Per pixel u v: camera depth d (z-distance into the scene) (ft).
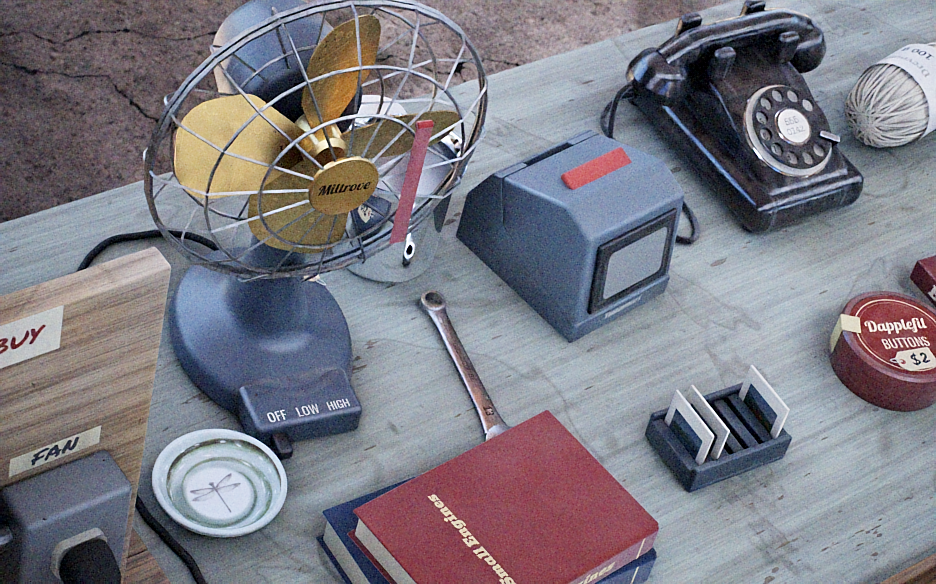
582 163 5.630
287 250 5.013
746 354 5.716
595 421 5.408
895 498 5.438
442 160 5.631
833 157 6.166
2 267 5.358
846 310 5.738
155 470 4.881
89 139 9.498
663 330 5.715
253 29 4.474
